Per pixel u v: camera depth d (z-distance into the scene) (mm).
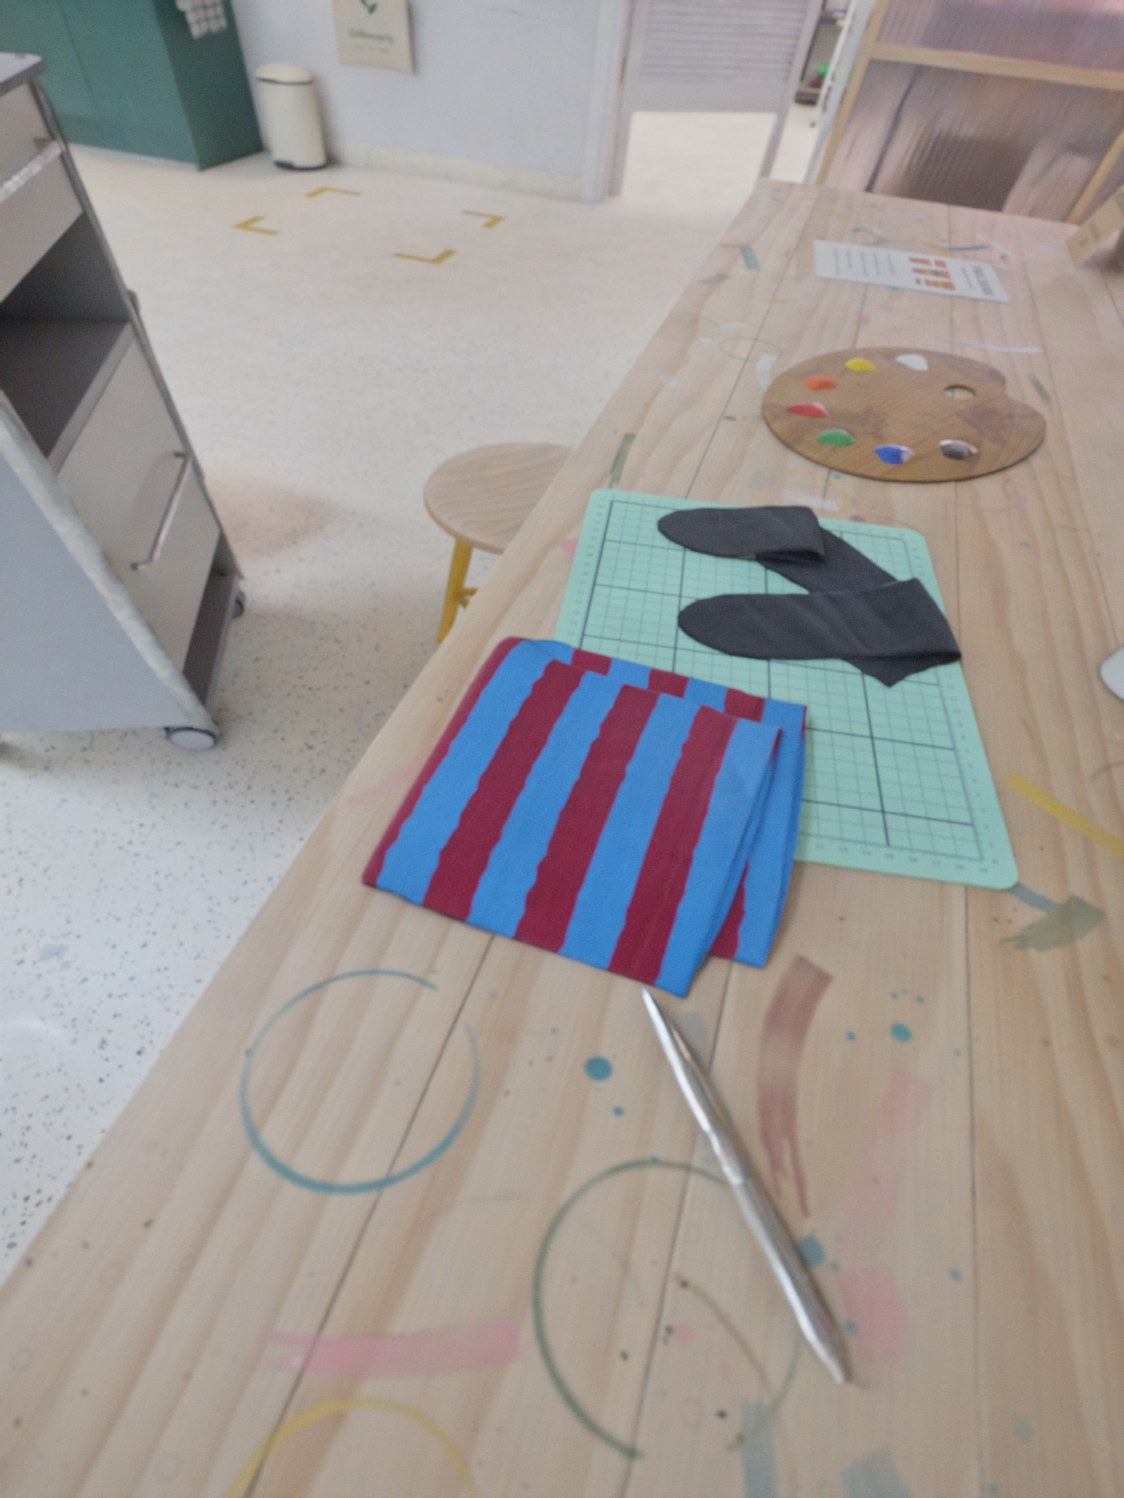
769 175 3567
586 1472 181
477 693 326
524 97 3105
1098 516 495
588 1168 224
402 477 1766
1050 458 545
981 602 424
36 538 771
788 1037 253
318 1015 248
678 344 634
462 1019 250
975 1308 208
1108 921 292
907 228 918
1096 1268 216
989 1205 225
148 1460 177
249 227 2843
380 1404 186
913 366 626
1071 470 535
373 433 1892
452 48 3033
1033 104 5095
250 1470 177
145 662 974
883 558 441
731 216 3396
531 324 2420
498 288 2609
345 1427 183
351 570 1523
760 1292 207
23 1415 181
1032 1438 191
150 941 983
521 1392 190
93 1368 187
